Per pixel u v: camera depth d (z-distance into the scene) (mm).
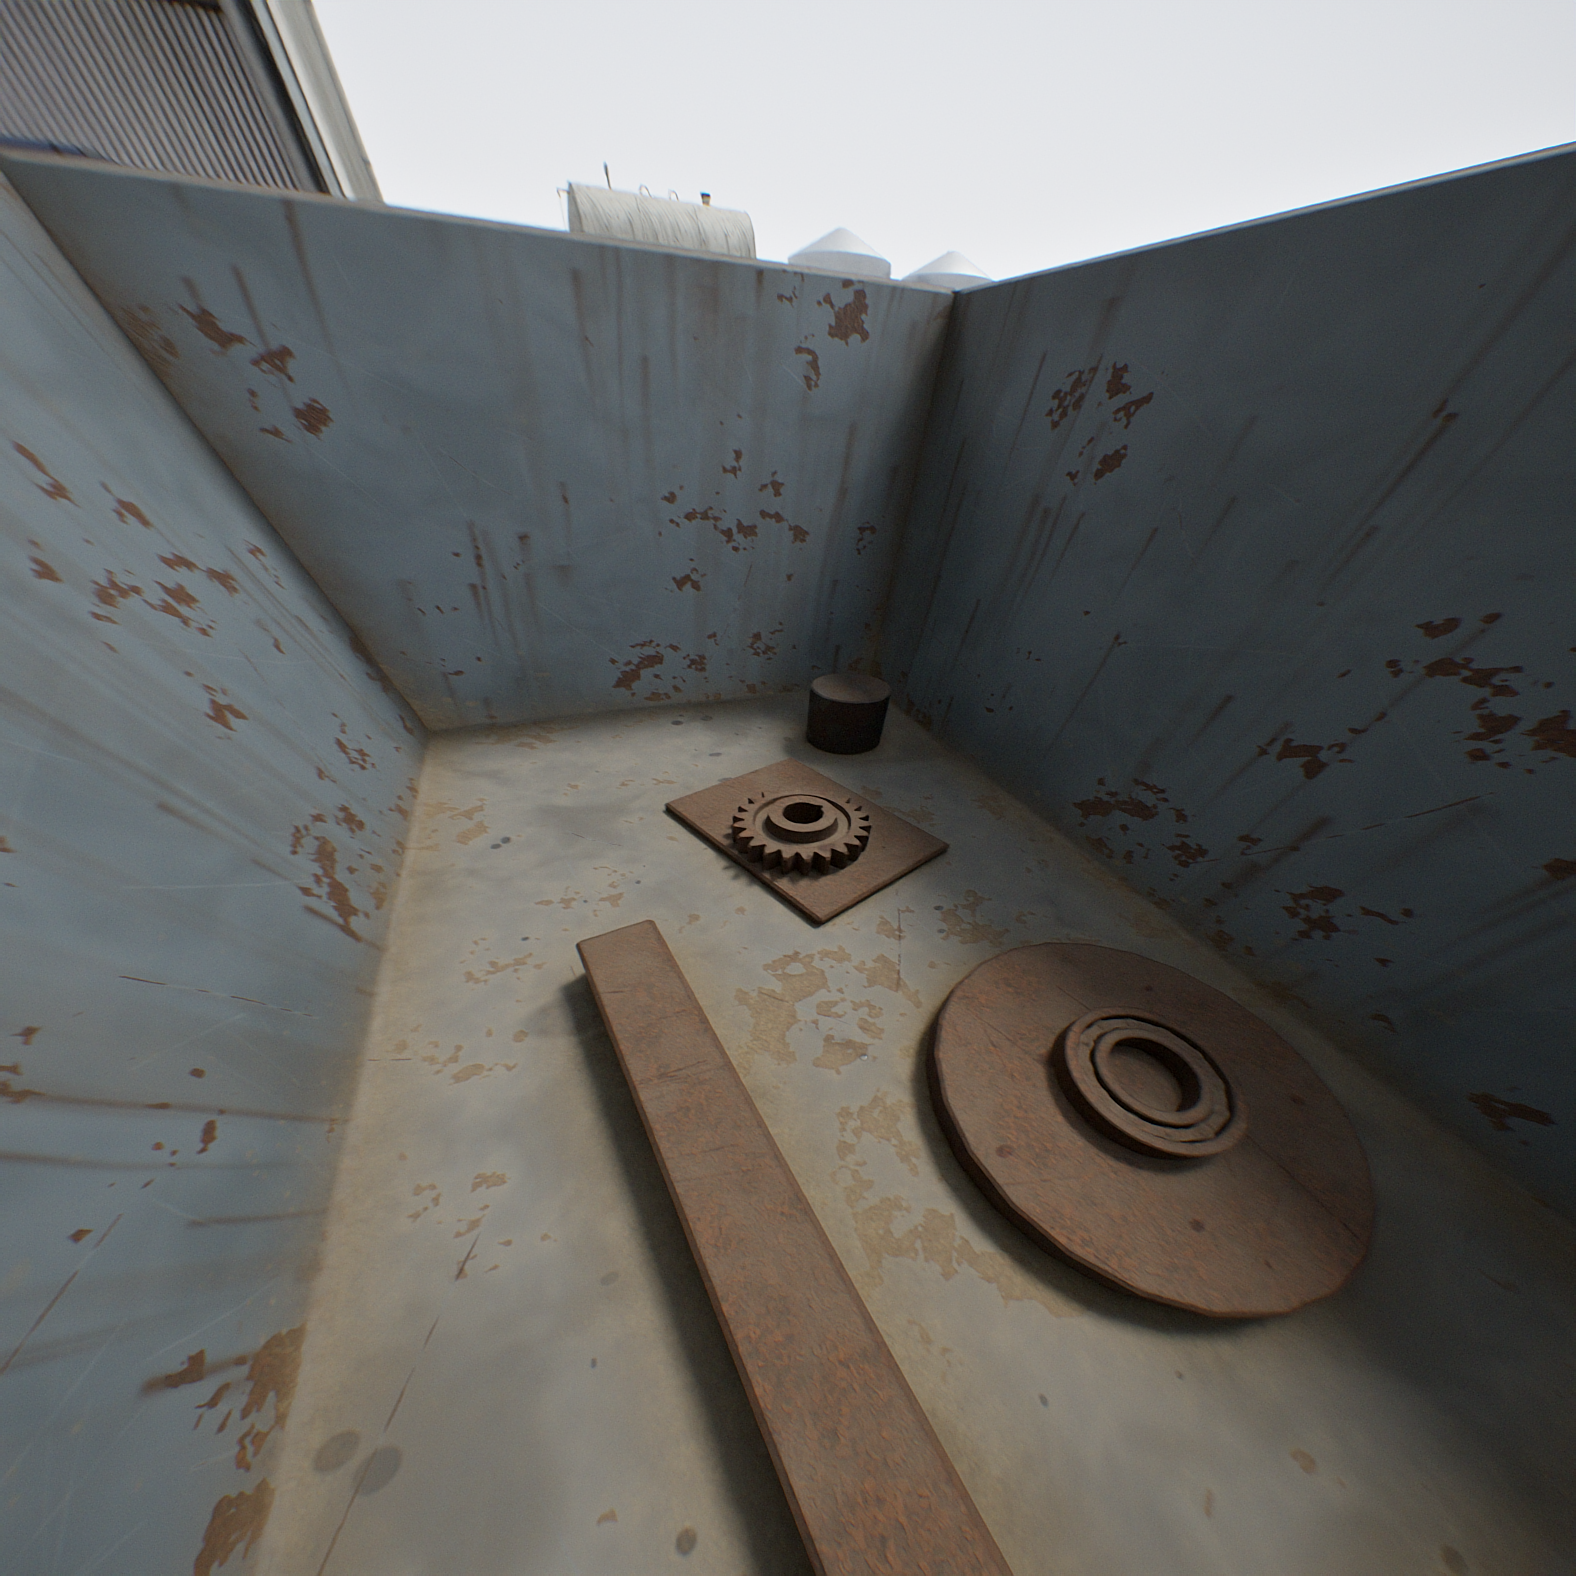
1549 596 237
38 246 311
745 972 375
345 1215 254
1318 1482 202
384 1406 207
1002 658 537
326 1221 248
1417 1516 197
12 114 4606
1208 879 398
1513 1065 277
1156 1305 241
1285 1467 204
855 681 606
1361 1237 244
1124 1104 272
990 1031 318
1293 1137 278
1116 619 420
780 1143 288
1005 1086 292
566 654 609
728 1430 206
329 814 372
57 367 290
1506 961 271
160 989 217
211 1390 183
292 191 349
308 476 436
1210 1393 219
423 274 383
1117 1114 270
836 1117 300
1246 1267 233
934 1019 350
